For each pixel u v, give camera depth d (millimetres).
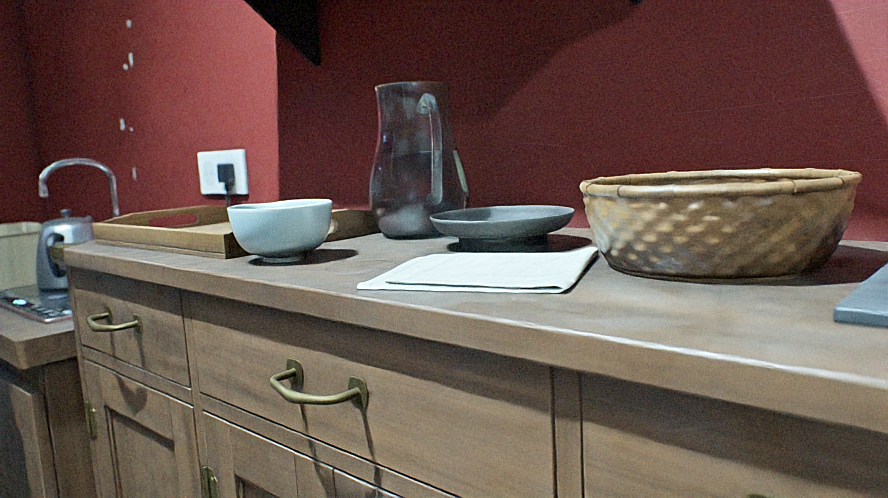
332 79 1103
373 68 1035
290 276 602
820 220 463
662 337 358
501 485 449
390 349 505
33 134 2057
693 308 414
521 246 675
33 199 2067
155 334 781
